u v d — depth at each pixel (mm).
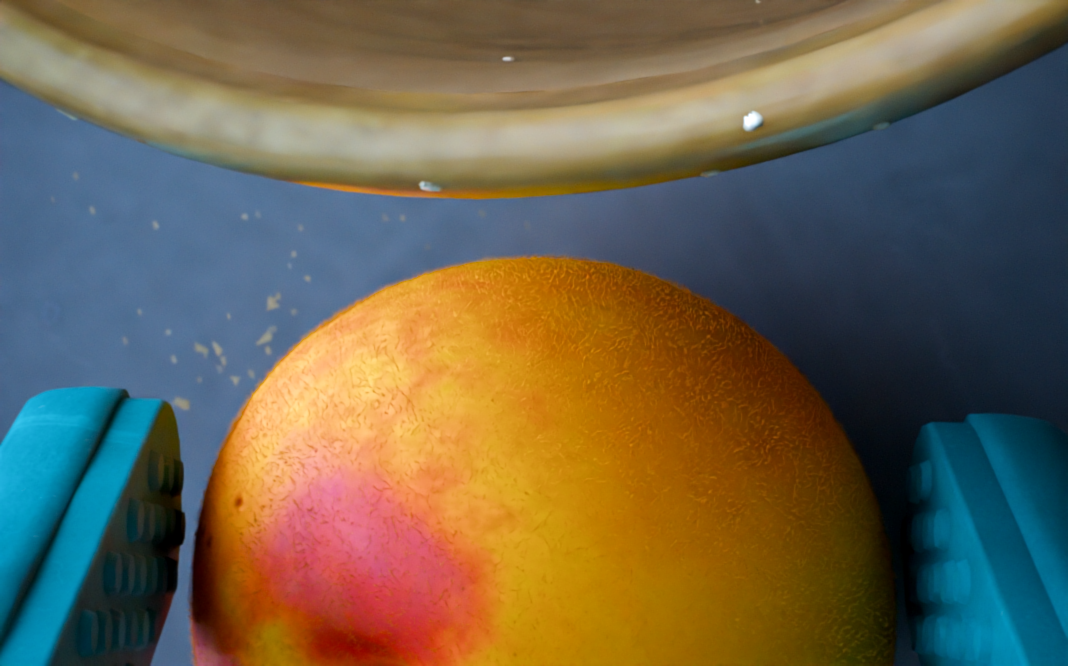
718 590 148
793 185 185
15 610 130
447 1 141
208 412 206
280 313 202
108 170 205
